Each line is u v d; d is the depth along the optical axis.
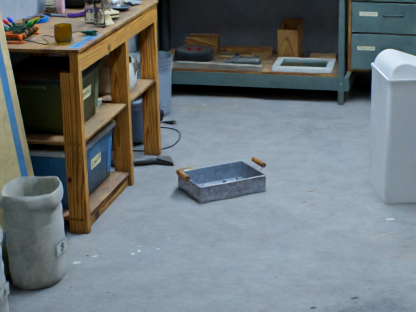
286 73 6.757
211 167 5.400
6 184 4.268
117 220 4.956
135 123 5.976
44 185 4.377
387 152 4.980
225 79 6.871
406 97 4.893
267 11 7.276
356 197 5.163
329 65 6.793
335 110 6.620
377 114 5.115
